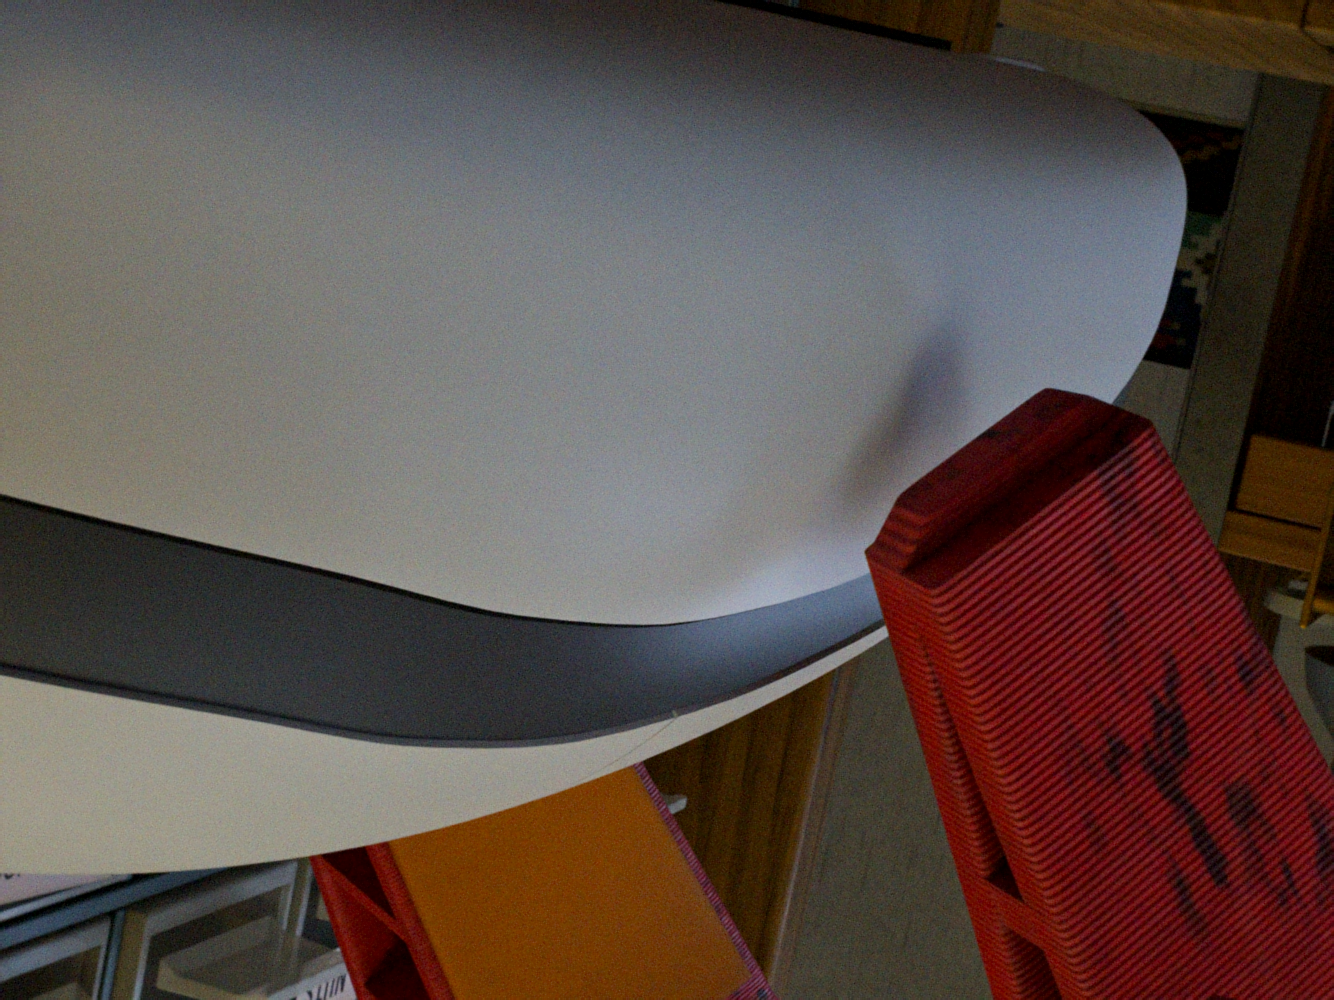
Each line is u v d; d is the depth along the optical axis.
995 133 0.114
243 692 0.086
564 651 0.095
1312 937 0.113
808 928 1.534
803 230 0.096
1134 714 0.107
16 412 0.077
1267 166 1.004
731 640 0.105
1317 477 1.008
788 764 0.675
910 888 1.512
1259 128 1.004
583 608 0.093
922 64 0.119
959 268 0.108
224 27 0.078
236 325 0.079
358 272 0.081
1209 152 1.433
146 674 0.084
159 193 0.077
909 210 0.103
